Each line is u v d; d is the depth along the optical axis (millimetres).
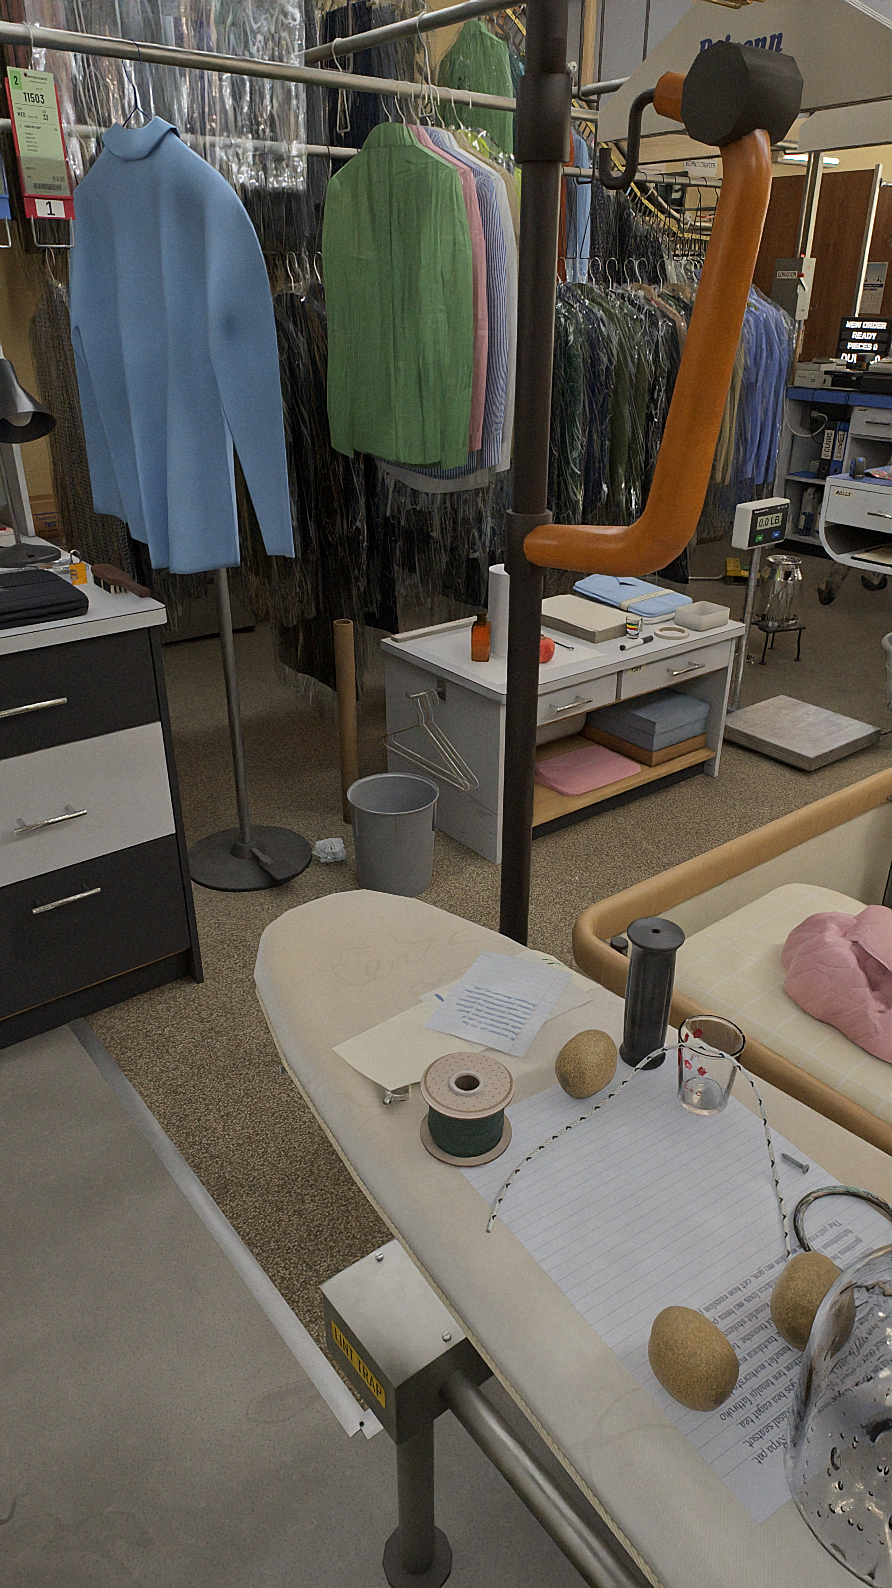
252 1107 2034
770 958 1241
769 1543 494
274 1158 1916
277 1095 2064
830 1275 574
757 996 1176
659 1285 621
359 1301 1082
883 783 1635
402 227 2245
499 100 2395
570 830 3061
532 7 816
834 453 5824
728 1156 712
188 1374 1538
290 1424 1471
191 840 3000
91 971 2198
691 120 719
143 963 2273
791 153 3479
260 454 1895
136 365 1958
